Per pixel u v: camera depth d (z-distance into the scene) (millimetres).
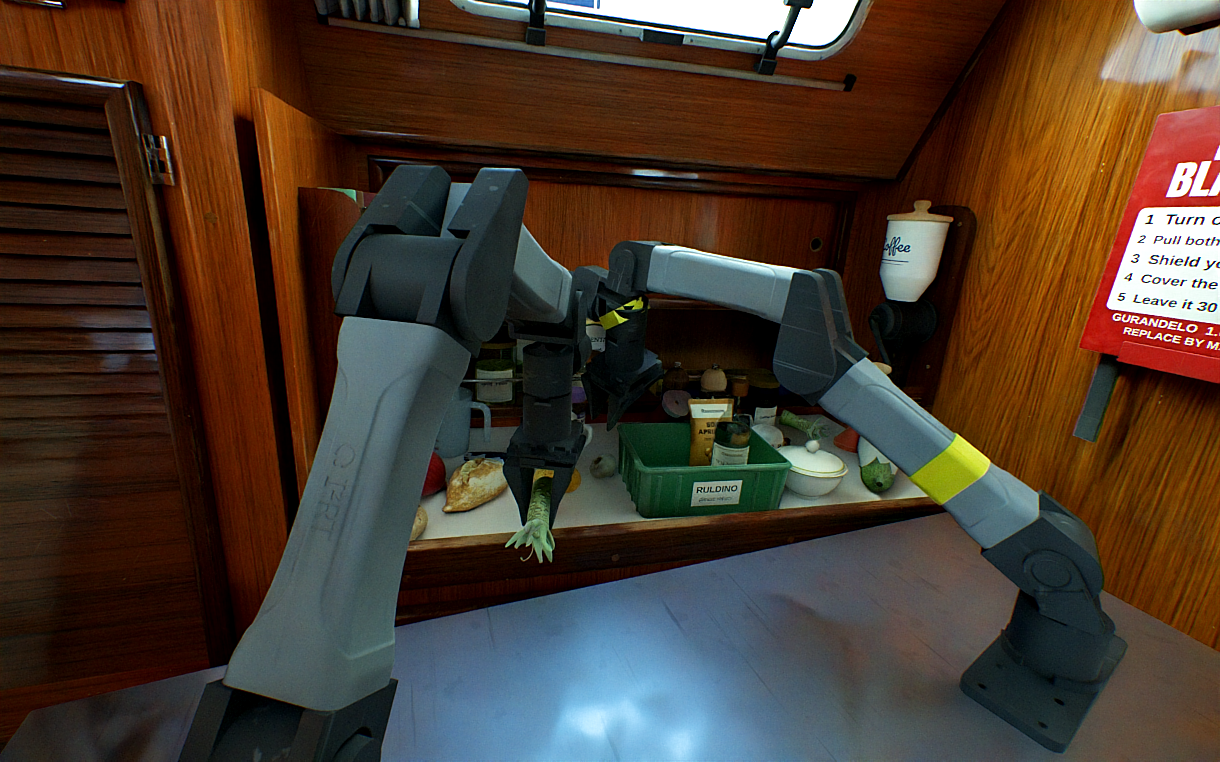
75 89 451
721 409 910
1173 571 641
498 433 1042
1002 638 510
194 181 503
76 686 600
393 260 311
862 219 1112
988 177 846
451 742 398
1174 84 636
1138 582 673
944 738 426
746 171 1023
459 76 762
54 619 577
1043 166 769
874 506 769
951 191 909
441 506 777
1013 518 467
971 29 840
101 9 456
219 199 511
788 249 1136
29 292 491
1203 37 613
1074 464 735
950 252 896
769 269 573
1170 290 599
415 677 451
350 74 737
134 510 560
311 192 578
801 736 418
